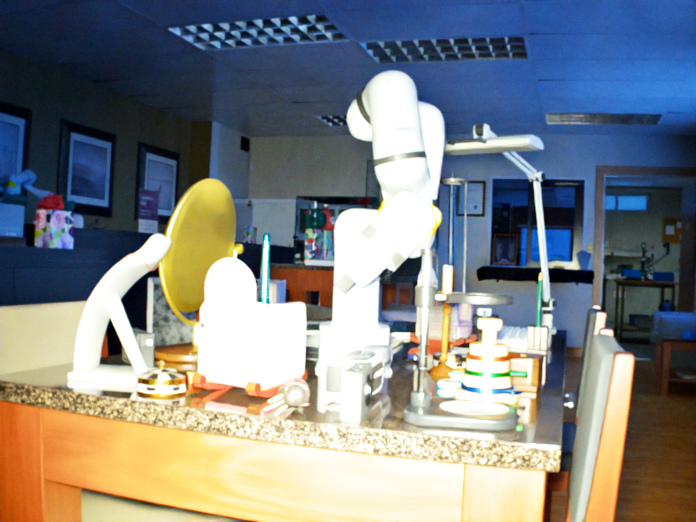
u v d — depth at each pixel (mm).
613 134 7827
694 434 4058
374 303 1260
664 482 3090
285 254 6896
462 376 1135
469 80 5902
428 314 882
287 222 8225
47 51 5277
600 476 846
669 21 4167
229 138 8467
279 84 6295
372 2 4189
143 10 4388
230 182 8549
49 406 931
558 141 8001
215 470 878
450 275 1250
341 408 836
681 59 4917
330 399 973
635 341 9863
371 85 1142
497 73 5637
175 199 7764
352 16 4457
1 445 975
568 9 4119
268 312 944
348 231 1243
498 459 766
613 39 4603
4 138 5240
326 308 3401
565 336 2052
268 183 8973
